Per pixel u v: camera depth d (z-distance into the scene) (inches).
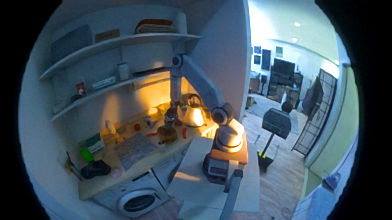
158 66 41.90
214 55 36.25
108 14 17.60
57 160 10.09
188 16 34.74
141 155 27.59
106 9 15.56
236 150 16.07
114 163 24.53
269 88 147.35
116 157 26.53
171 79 20.20
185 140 32.80
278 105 129.89
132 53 32.37
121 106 37.73
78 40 11.29
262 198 37.29
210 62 39.16
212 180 19.01
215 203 15.63
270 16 42.92
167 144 31.61
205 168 21.10
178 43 38.00
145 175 27.65
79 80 22.04
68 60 12.16
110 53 26.71
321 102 27.86
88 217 9.34
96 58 23.79
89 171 17.94
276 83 135.36
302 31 32.93
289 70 97.80
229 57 32.03
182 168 23.43
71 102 18.26
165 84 47.78
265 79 148.16
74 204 7.92
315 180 26.04
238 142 15.96
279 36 82.18
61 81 16.03
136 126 36.83
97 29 18.36
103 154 26.10
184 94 52.67
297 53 84.37
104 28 20.08
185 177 21.32
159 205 41.45
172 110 24.47
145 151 28.94
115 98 34.87
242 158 14.91
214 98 15.33
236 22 23.13
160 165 30.41
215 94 14.97
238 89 34.80
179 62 16.33
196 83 16.45
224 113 14.78
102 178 19.49
